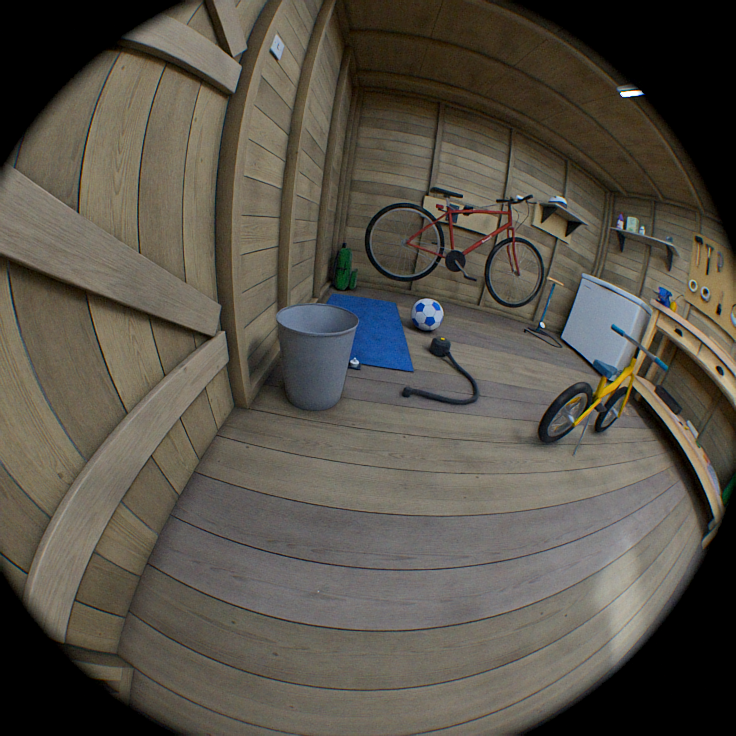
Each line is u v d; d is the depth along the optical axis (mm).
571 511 490
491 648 212
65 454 164
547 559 377
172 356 429
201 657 165
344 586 372
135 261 259
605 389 653
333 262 2277
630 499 448
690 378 549
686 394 590
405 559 431
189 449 515
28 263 72
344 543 458
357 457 676
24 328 93
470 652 217
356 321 766
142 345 335
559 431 739
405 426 806
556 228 1743
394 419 830
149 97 111
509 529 480
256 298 814
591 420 916
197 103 213
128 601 187
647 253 951
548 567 355
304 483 582
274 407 807
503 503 553
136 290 278
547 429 692
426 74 901
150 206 260
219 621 252
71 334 178
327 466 637
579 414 694
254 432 700
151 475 367
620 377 632
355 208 2051
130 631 132
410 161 1732
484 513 530
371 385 986
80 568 110
